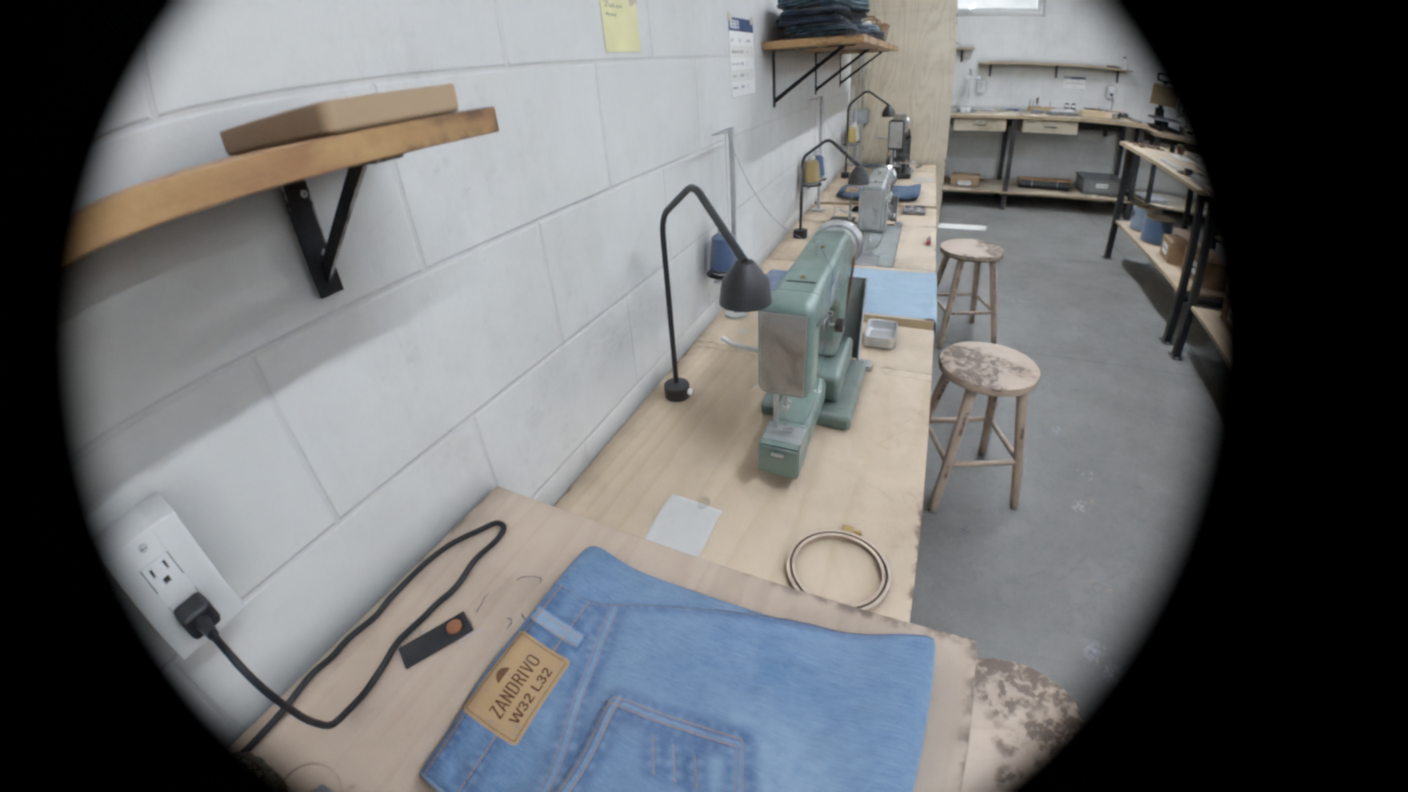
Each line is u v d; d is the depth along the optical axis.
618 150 0.874
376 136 0.303
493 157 0.626
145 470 0.340
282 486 0.446
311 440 0.468
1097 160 4.454
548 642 0.447
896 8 2.744
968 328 2.700
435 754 0.371
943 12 2.640
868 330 1.250
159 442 0.349
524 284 0.710
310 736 0.404
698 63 1.107
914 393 1.011
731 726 0.370
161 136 0.321
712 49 1.163
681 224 1.143
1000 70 4.537
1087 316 2.664
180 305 0.354
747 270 0.620
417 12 0.496
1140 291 2.859
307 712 0.426
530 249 0.711
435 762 0.366
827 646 0.426
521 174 0.674
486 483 0.697
